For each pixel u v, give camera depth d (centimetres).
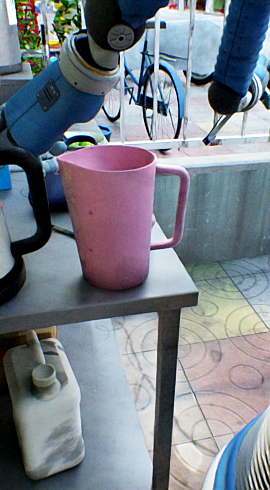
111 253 63.5
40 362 88.6
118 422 109.2
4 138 126.2
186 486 118.8
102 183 57.8
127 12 54.6
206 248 215.0
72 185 61.1
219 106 94.6
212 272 210.8
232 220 210.7
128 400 115.1
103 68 61.6
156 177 189.8
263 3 77.4
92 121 155.8
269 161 199.9
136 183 58.8
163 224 202.2
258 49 85.2
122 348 164.0
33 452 91.0
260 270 213.3
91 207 60.3
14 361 94.3
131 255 64.5
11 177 107.1
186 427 134.7
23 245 65.5
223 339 169.6
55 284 68.2
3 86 119.7
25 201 95.1
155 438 88.0
